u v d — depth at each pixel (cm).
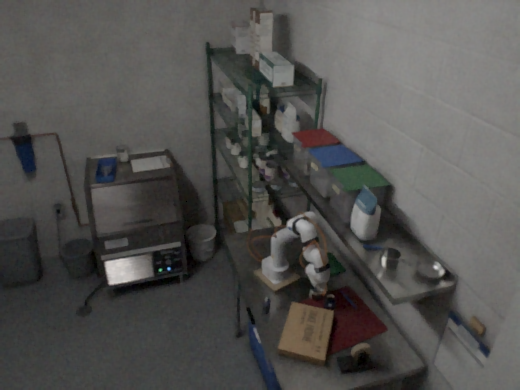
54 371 281.1
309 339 193.2
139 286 351.8
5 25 284.3
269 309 212.8
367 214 177.8
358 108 213.6
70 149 338.4
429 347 184.9
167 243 323.6
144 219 310.4
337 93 232.9
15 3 280.1
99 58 312.2
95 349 296.9
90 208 300.2
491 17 130.1
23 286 350.1
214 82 347.6
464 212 153.1
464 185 151.2
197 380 276.8
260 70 265.4
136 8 303.6
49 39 296.2
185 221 405.8
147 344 301.1
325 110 250.0
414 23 164.5
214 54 314.0
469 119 144.6
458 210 155.9
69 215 365.9
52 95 314.6
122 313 326.0
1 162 326.8
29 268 345.4
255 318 210.6
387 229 193.3
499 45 128.8
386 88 188.4
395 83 181.6
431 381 186.9
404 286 161.0
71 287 349.9
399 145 184.9
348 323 206.2
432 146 164.6
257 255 250.6
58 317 321.7
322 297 221.0
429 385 188.8
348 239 186.3
